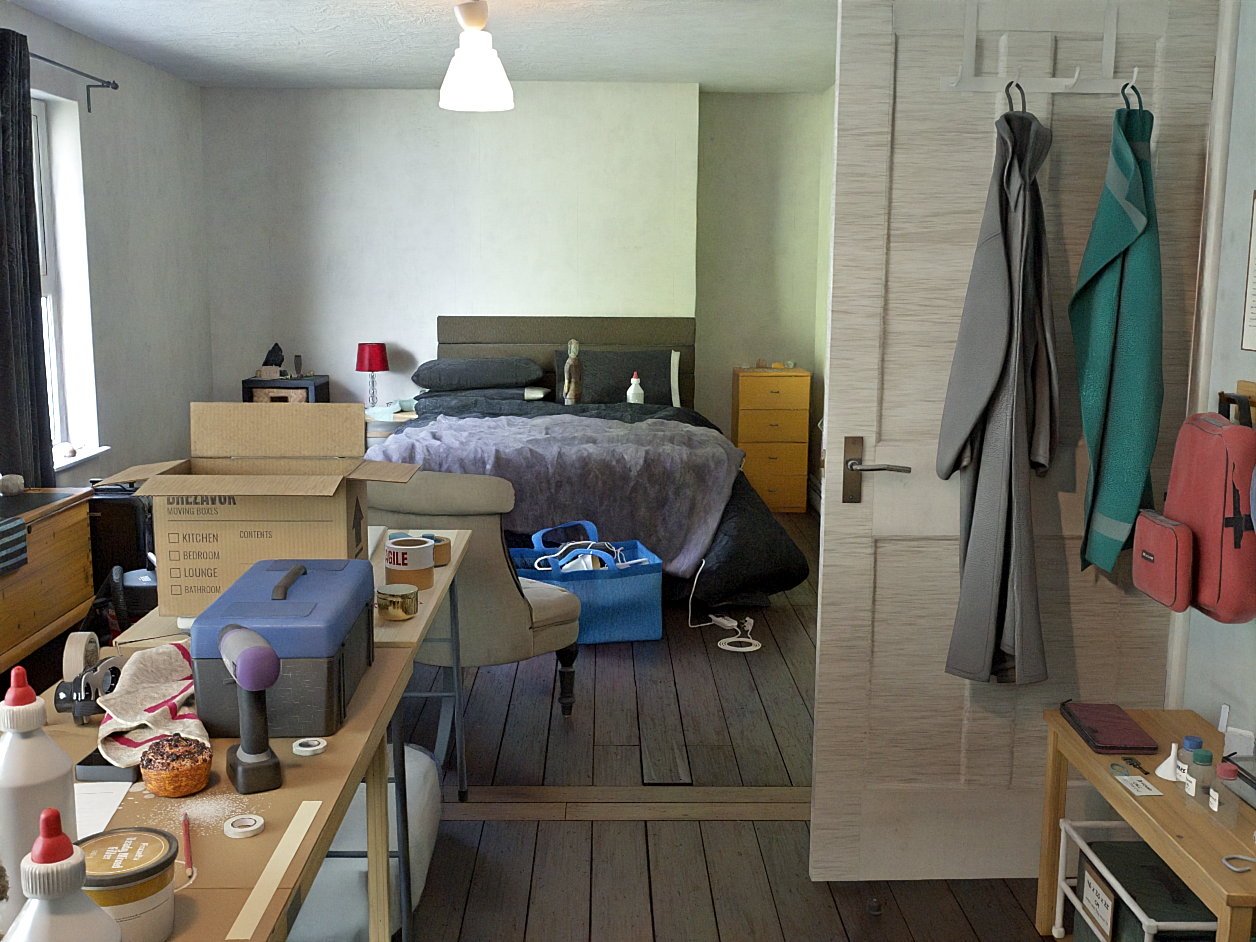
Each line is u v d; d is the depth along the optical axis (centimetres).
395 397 770.2
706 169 751.2
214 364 765.4
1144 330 260.4
